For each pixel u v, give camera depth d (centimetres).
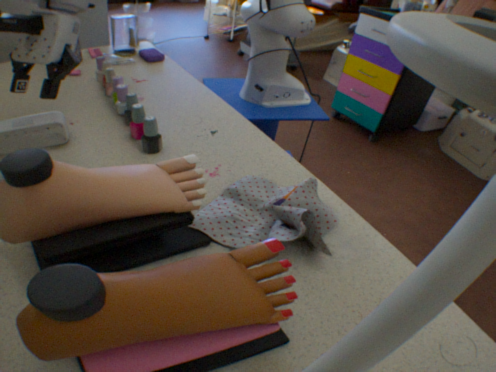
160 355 26.7
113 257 40.1
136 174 38.6
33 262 39.1
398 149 188.6
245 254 33.3
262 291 30.5
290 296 30.9
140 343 27.3
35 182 29.3
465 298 114.3
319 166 168.6
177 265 29.6
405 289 9.2
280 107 111.8
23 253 39.9
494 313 109.0
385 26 145.5
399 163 177.9
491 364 32.8
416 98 176.1
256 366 32.3
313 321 37.1
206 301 27.0
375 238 47.9
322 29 296.2
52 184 30.7
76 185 32.3
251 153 60.7
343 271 43.0
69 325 20.6
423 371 32.3
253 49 100.5
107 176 35.7
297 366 32.6
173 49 283.0
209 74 243.4
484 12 17.9
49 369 29.0
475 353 34.0
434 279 8.5
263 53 98.6
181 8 429.0
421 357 33.7
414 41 12.1
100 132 61.9
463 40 11.1
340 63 236.7
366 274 42.9
